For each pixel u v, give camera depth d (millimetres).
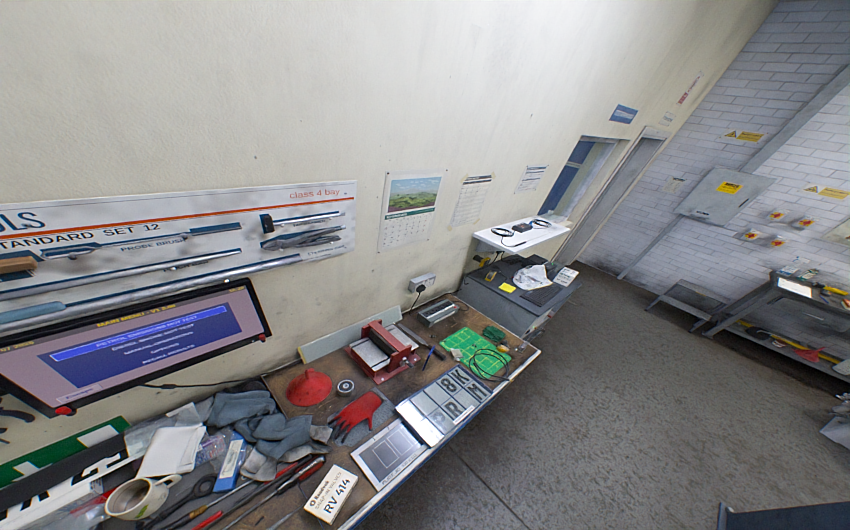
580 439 1821
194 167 553
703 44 1807
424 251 1305
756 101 2499
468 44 754
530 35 867
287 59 535
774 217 2625
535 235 1585
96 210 495
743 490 1691
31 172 430
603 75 1287
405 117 778
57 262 508
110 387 665
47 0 350
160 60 438
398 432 1011
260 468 832
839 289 2593
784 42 2288
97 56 399
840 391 2551
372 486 867
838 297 2461
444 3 647
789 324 2909
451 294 1790
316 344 1220
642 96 1733
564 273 1723
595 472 1660
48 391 591
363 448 944
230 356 955
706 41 1806
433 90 778
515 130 1138
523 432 1807
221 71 489
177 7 415
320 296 1047
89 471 755
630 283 3787
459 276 1766
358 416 1008
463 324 1563
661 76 1716
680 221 3186
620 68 1343
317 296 1036
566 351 2498
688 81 2097
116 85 427
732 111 2615
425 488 1474
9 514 667
